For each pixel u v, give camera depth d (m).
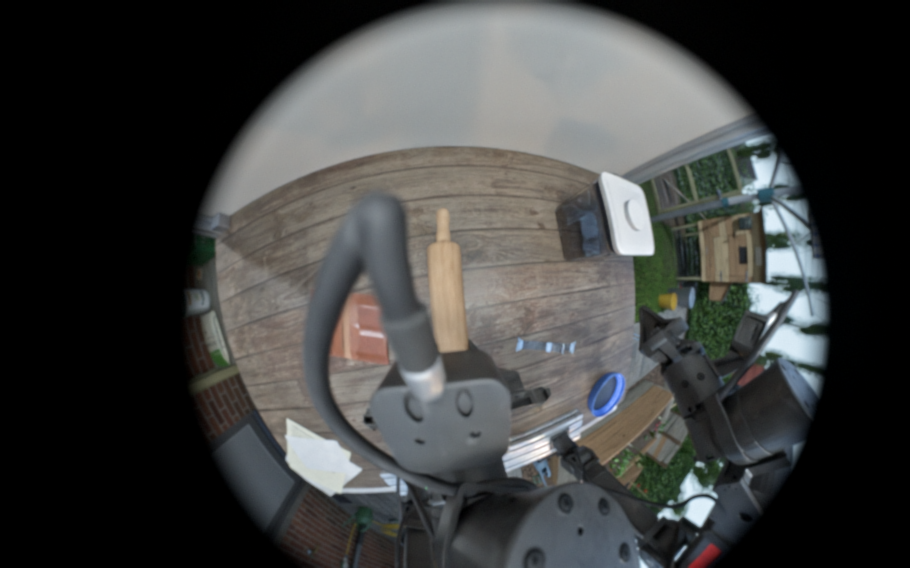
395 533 1.116
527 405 0.137
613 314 0.474
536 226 0.349
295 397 0.213
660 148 0.215
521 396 0.133
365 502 0.954
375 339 0.271
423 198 0.266
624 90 0.106
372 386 0.284
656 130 0.167
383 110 0.123
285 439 0.194
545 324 0.393
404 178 0.244
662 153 0.230
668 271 1.951
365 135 0.154
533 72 0.105
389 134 0.176
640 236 0.255
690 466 1.895
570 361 0.439
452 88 0.122
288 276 0.188
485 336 0.350
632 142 0.227
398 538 0.120
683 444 2.452
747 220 0.745
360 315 0.255
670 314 2.138
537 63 0.089
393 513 1.081
